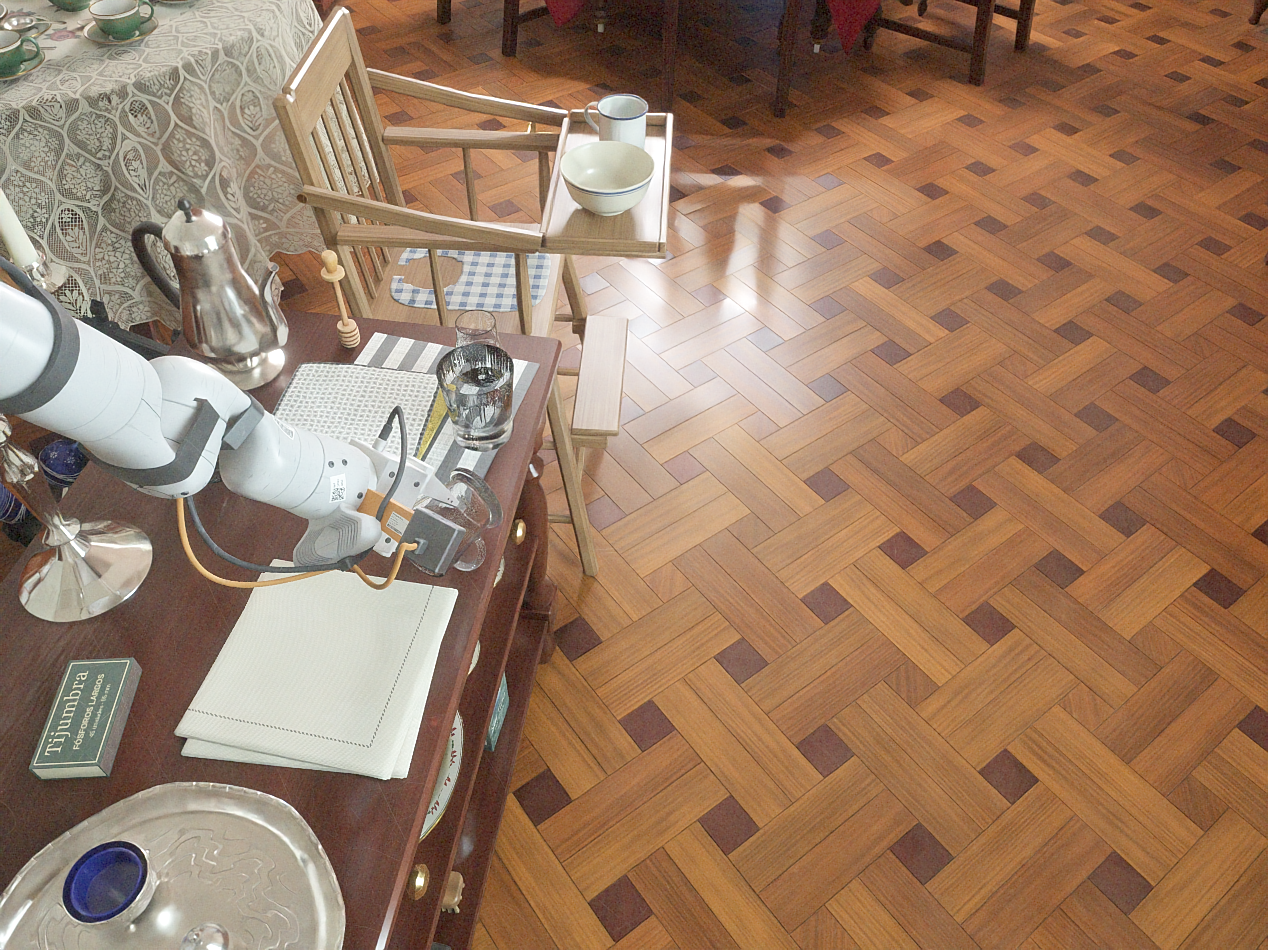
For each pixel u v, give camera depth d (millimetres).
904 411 2299
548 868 1560
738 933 1497
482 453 1140
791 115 3281
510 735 1512
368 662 941
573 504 1832
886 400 2324
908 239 2788
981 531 2052
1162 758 1705
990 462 2190
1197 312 2577
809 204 2906
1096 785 1669
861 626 1884
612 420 1772
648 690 1782
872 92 3404
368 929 781
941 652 1847
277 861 801
